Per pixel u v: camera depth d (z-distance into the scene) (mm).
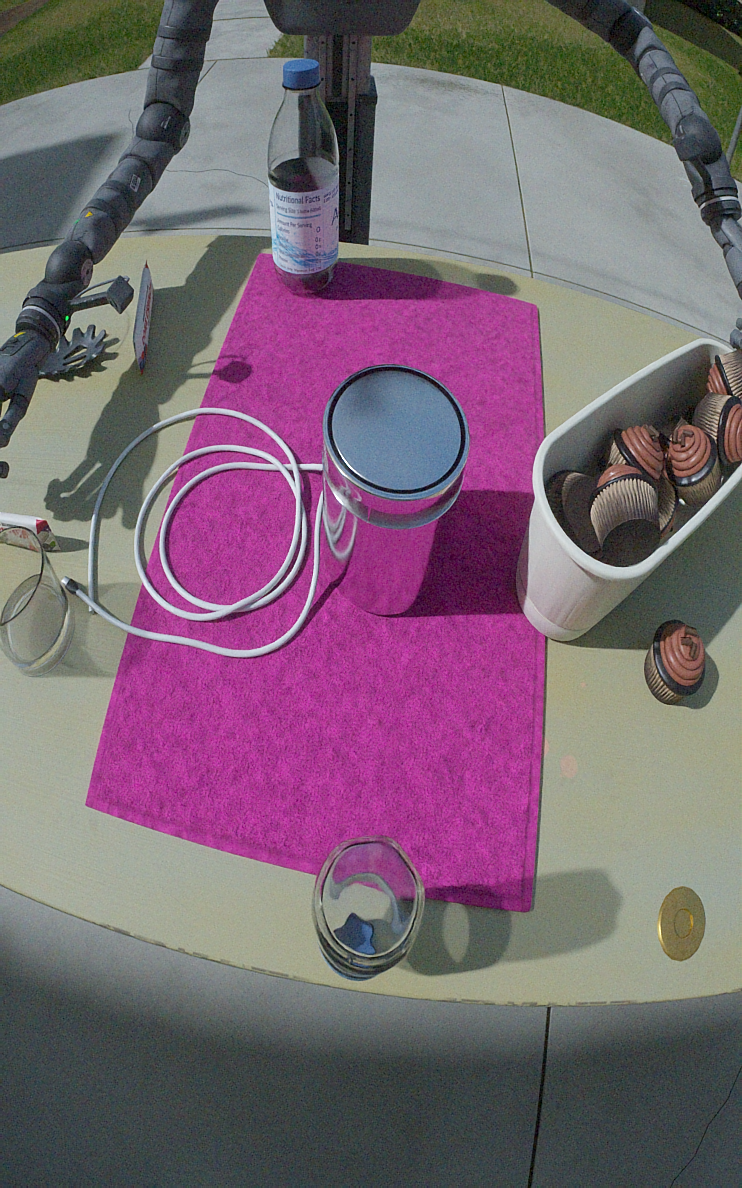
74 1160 935
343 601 580
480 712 544
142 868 484
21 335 552
